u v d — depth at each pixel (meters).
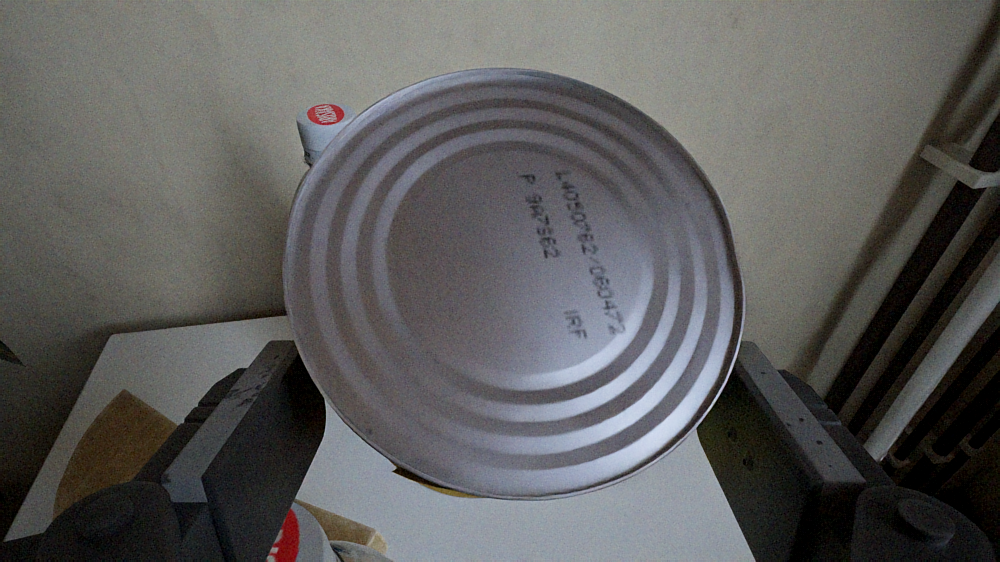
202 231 0.467
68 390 0.553
